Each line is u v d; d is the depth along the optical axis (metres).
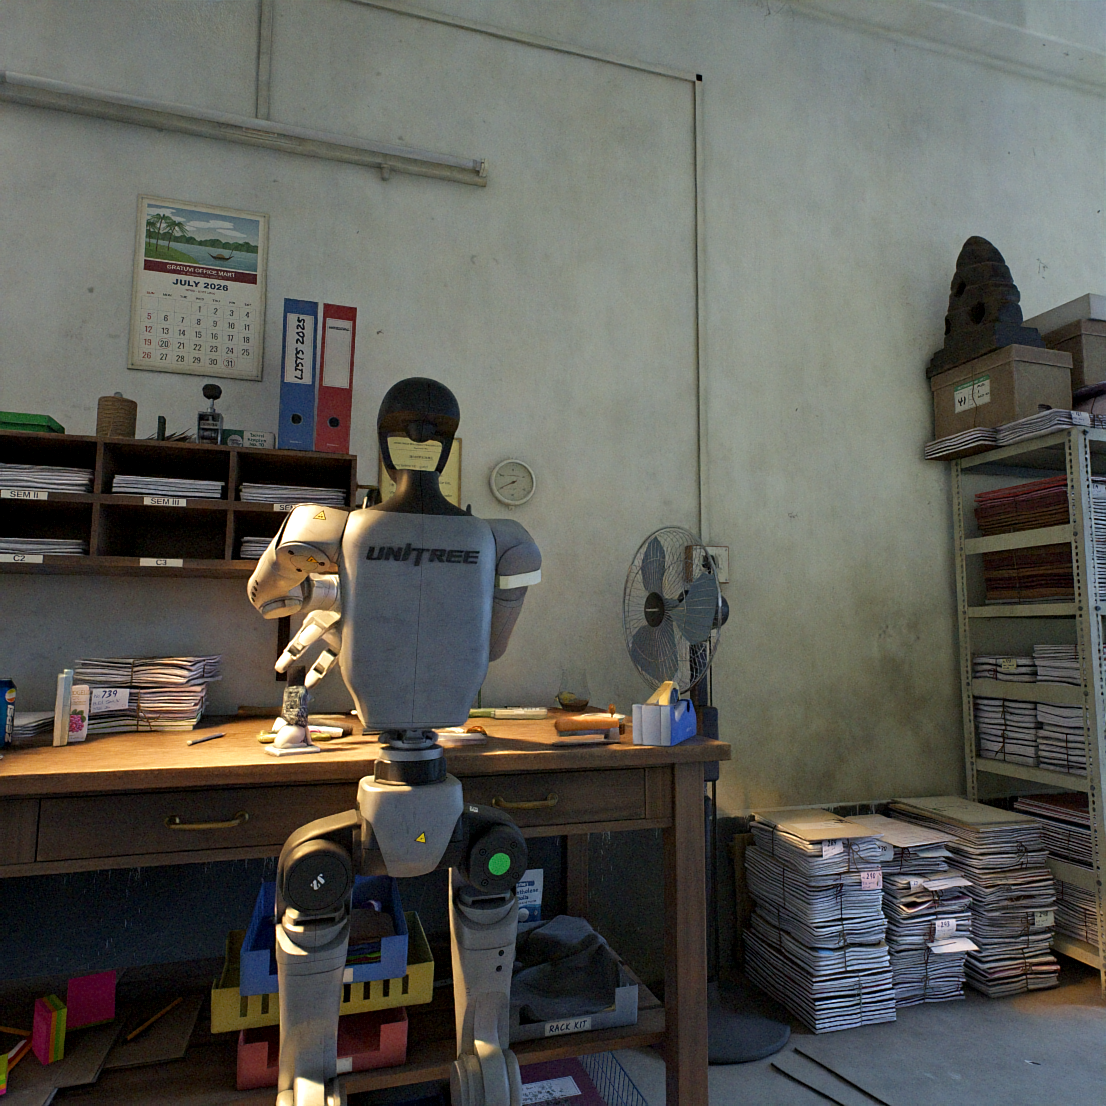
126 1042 1.391
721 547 2.339
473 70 2.305
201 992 1.600
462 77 2.292
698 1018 1.400
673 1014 1.407
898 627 2.553
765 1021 1.870
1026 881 2.137
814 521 2.499
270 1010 1.322
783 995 2.007
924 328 2.709
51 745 1.382
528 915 1.945
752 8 2.628
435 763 1.023
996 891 2.106
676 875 1.417
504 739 1.480
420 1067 1.326
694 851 1.430
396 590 0.992
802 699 2.421
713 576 1.862
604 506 2.290
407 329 2.168
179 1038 1.404
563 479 2.260
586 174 2.381
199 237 2.025
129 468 1.827
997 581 2.469
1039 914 2.135
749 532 2.424
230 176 2.069
